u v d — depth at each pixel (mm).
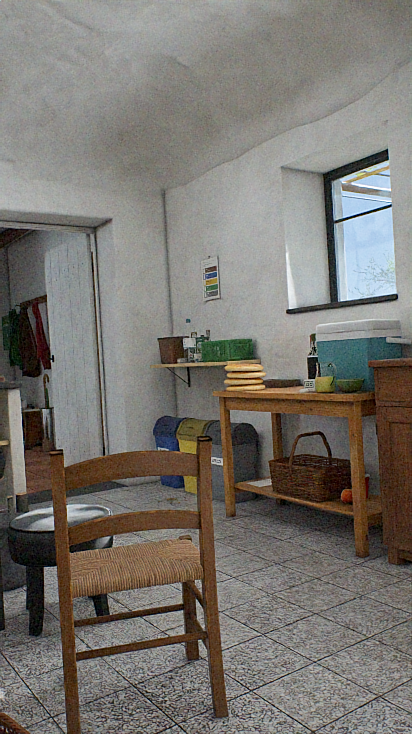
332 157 3685
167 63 3748
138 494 4425
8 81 3660
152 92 4018
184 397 4885
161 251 4942
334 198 3975
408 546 2602
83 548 2208
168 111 4171
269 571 2712
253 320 4111
